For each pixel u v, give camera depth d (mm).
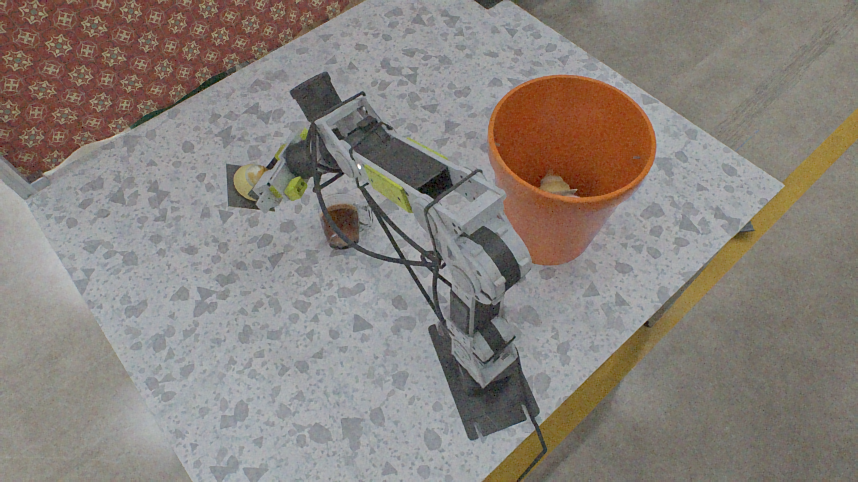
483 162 1195
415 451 902
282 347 996
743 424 1634
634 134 918
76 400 1714
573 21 2536
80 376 1752
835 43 2426
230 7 1242
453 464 891
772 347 1749
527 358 975
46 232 1130
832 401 1662
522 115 978
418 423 924
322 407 941
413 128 1247
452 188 607
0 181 2148
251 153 1222
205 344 1002
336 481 882
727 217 1111
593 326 1002
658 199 1137
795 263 1895
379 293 1045
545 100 971
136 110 1261
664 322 1798
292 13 1363
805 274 1873
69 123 1186
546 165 1102
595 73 1320
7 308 1876
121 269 1083
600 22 2529
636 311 1015
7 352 1798
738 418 1643
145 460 1621
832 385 1685
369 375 967
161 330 1017
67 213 1152
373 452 903
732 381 1698
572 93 958
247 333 1011
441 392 949
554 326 1004
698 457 1592
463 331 775
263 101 1299
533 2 2609
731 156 1188
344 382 961
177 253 1098
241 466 896
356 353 987
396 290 1047
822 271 1877
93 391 1727
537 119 1002
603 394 1687
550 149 1067
